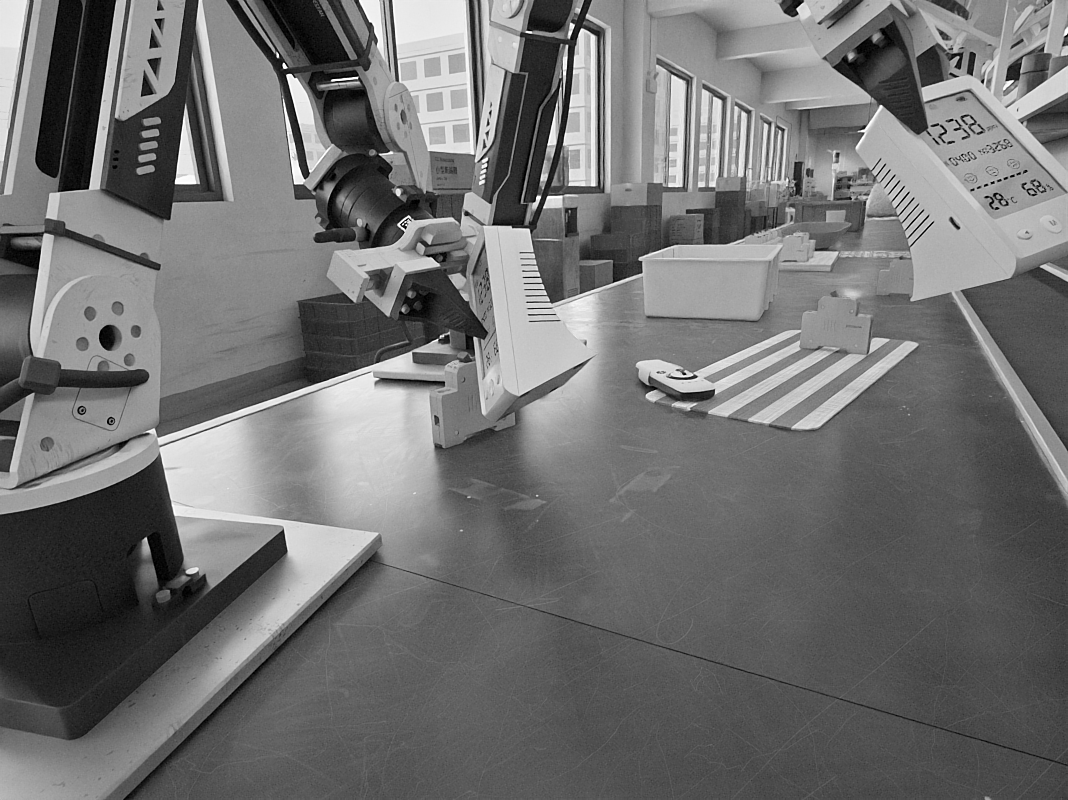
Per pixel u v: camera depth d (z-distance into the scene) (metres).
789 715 0.253
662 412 0.613
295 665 0.290
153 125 0.305
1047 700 0.254
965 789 0.218
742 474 0.472
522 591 0.340
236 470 0.512
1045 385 0.654
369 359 3.484
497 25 0.631
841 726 0.246
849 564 0.353
